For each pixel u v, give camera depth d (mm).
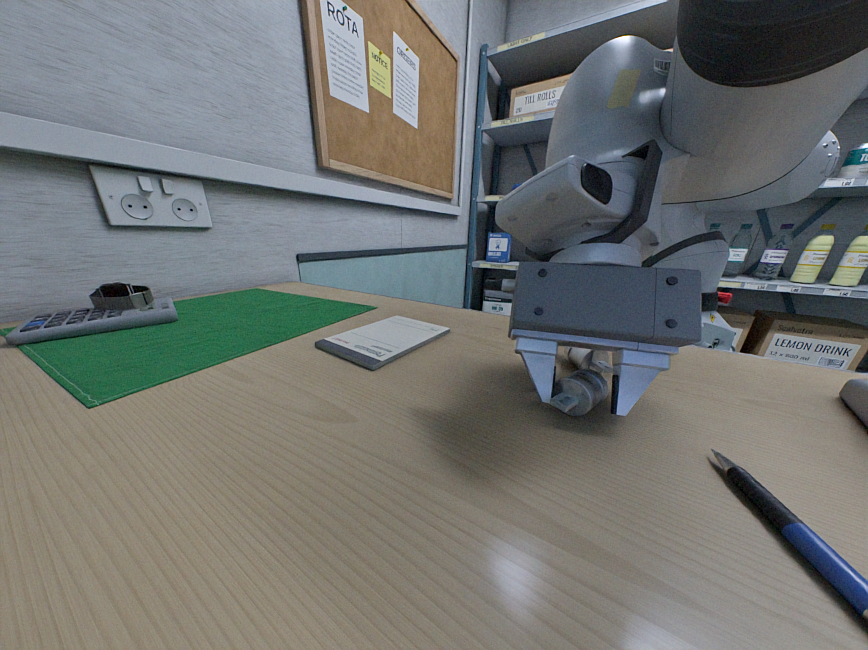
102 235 448
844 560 109
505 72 1477
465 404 221
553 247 231
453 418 204
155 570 110
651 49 220
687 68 161
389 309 490
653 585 108
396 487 148
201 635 93
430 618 98
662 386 254
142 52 447
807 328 1115
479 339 359
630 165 194
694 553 120
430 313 471
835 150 376
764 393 246
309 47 652
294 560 114
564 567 114
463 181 1476
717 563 116
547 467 163
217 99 539
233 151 577
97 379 245
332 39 696
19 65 361
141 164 452
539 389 213
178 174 505
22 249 388
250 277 653
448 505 139
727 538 126
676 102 180
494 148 1747
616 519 133
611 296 191
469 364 289
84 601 100
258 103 599
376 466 161
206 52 512
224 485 147
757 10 121
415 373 268
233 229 604
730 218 1325
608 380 263
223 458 164
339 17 701
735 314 1214
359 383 249
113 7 414
